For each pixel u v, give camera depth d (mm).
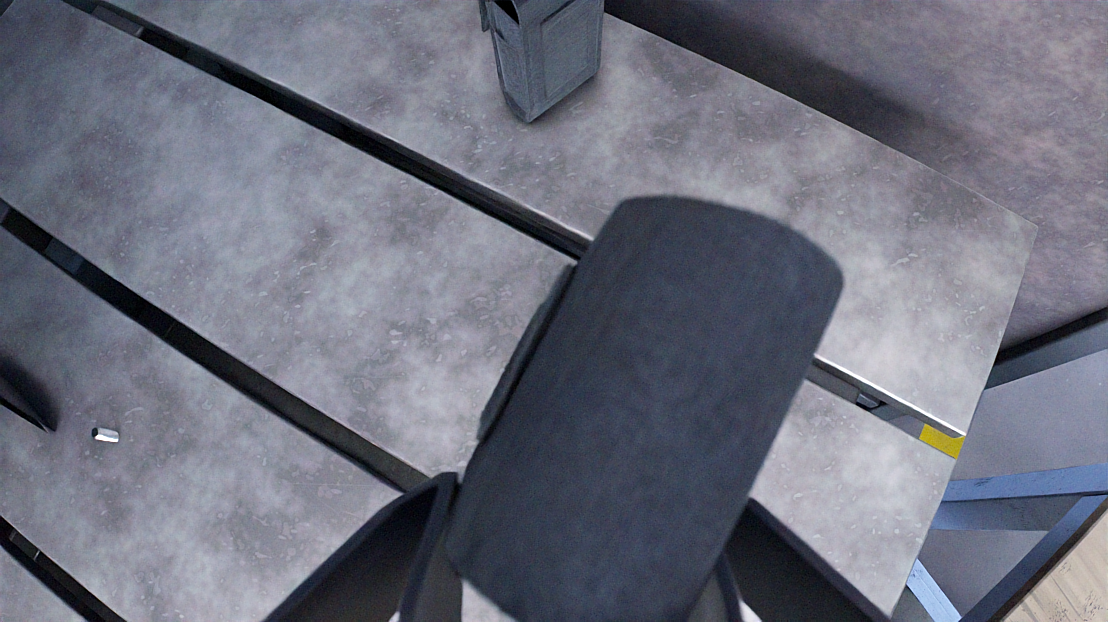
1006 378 661
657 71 408
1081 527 463
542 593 71
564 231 389
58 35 427
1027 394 1194
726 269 79
